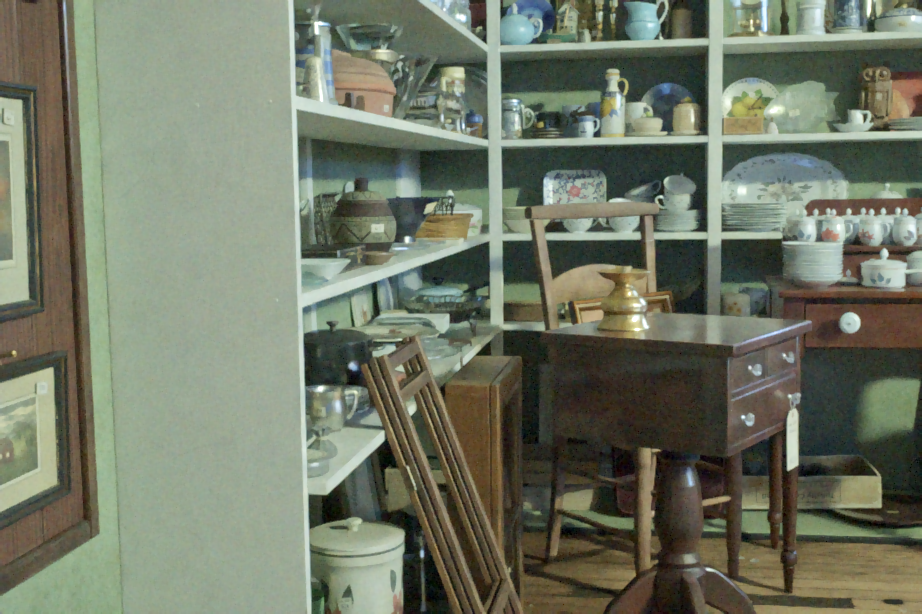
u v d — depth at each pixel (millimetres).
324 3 2548
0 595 1410
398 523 3322
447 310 3292
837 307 2797
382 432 2086
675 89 3699
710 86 3456
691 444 2185
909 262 2888
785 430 2857
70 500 1594
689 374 2174
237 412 1727
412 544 3117
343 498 2842
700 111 3534
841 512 3460
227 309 1712
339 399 2068
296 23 1956
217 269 1708
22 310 1441
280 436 1720
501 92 3848
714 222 3496
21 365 1427
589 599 2886
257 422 1724
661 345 2179
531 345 3923
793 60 3686
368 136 2688
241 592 1757
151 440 1755
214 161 1691
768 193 3720
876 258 2997
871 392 3757
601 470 3863
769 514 3244
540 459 3831
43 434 1505
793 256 2853
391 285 3511
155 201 1713
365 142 3068
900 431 3755
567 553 3245
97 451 1712
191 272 1715
